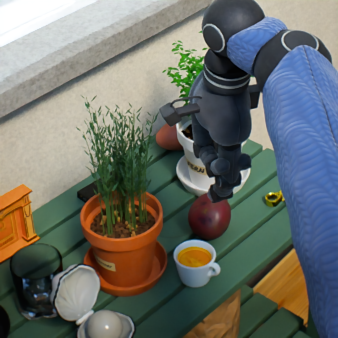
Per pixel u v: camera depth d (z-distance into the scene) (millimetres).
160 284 1363
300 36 975
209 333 1640
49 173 1563
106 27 1537
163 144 1646
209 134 1171
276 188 1555
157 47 1675
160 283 1365
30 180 1533
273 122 905
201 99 1107
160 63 1697
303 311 2226
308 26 2061
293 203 813
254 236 1448
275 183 1568
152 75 1690
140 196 1303
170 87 1744
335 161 813
